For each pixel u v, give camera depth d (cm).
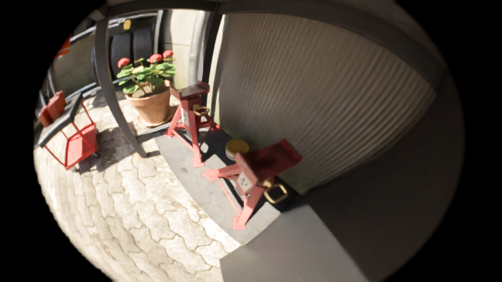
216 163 48.9
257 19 25.7
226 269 15.2
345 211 14.4
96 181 33.6
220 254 32.7
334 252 7.4
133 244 21.6
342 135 29.3
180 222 39.7
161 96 58.6
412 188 5.3
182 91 32.7
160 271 15.7
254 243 25.8
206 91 35.9
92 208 21.8
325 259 7.1
